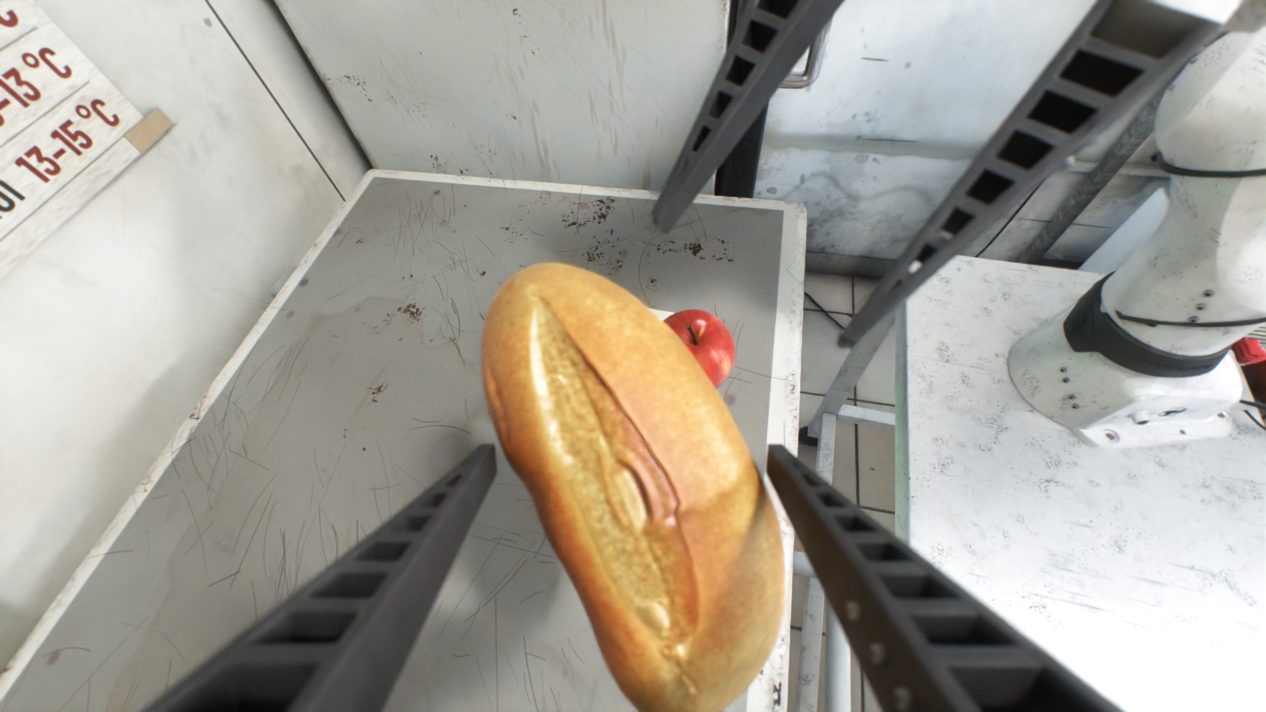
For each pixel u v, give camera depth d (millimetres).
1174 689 457
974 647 71
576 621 381
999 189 113
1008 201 108
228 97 600
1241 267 408
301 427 491
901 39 1043
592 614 131
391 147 761
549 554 409
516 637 378
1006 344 659
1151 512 538
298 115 696
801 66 1127
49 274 464
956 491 565
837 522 107
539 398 129
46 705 379
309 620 80
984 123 1147
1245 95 351
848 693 363
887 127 1201
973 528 543
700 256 568
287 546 429
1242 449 565
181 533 443
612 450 124
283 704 72
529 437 129
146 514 455
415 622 92
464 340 531
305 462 470
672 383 131
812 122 1229
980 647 71
